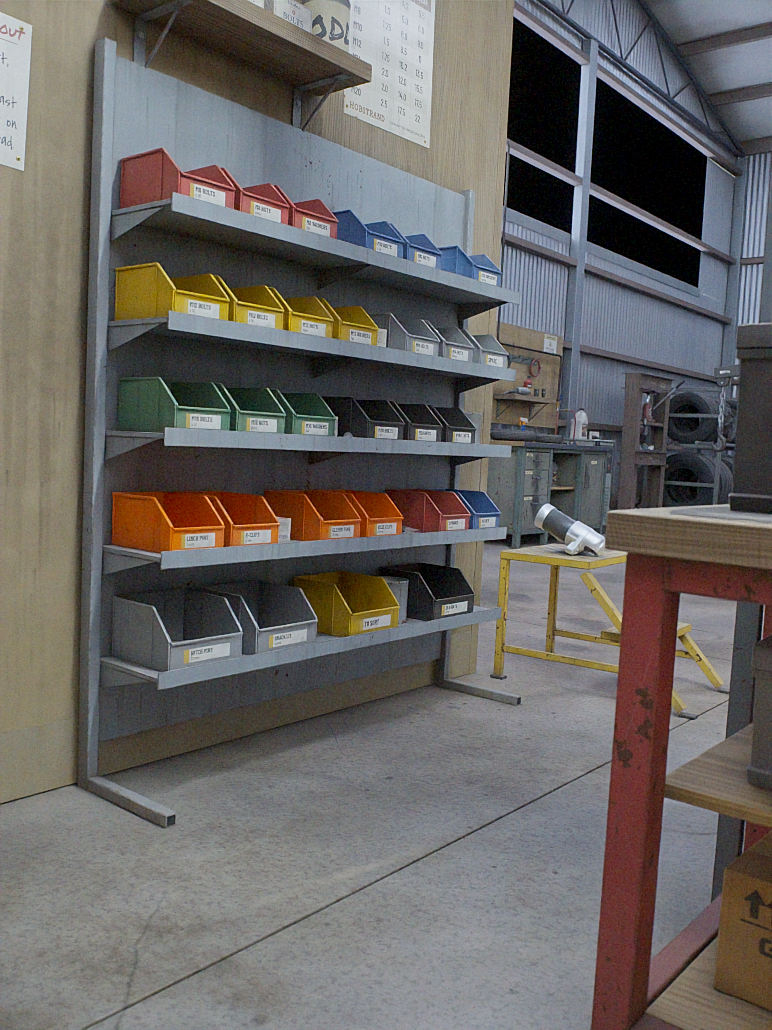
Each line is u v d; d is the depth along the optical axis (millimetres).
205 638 2078
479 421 2938
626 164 10140
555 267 9178
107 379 2082
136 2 2016
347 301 2661
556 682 3324
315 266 2520
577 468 8350
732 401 11563
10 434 1951
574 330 9363
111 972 1409
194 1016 1312
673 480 10950
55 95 1956
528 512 7703
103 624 2133
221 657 2125
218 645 2114
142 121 2089
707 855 1933
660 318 11143
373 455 2811
